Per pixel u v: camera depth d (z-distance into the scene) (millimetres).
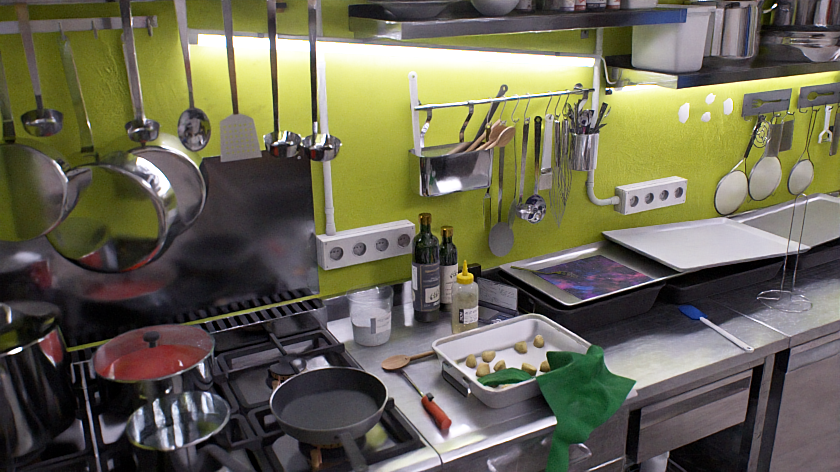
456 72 2006
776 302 2199
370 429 1463
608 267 2211
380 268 2075
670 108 2420
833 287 2295
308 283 1979
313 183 1904
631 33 2252
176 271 1800
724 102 2529
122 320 1773
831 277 2369
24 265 1635
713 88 2486
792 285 2181
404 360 1786
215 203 1797
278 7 1662
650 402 1831
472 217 2173
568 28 1774
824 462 2304
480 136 2073
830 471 2339
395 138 1978
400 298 2095
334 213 1958
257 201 1845
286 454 1500
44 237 1638
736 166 2633
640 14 1865
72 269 1685
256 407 1600
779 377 2079
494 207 2200
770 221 2638
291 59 1783
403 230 2010
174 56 1657
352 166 1942
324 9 1786
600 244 2380
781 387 2079
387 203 2024
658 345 1958
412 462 1428
